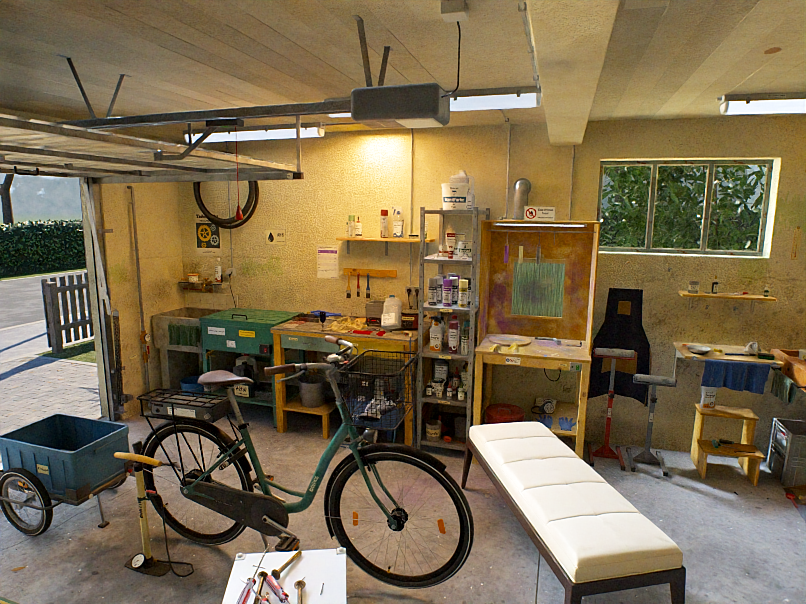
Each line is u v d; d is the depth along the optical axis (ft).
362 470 7.446
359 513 9.893
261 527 8.155
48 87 8.848
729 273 11.576
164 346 14.894
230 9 5.489
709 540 9.044
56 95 9.477
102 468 9.291
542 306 12.432
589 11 4.092
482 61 7.364
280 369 6.759
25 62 7.330
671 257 11.892
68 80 8.406
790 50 6.506
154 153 7.498
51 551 8.568
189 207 15.719
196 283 15.724
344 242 14.337
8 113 10.673
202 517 9.677
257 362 15.881
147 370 14.723
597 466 11.801
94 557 8.455
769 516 9.753
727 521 9.612
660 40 6.305
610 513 7.273
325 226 14.436
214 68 7.758
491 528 9.441
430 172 13.288
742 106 8.936
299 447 12.676
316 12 5.582
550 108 7.928
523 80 8.378
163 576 8.054
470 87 8.909
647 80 8.206
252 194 14.606
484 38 6.371
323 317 12.597
